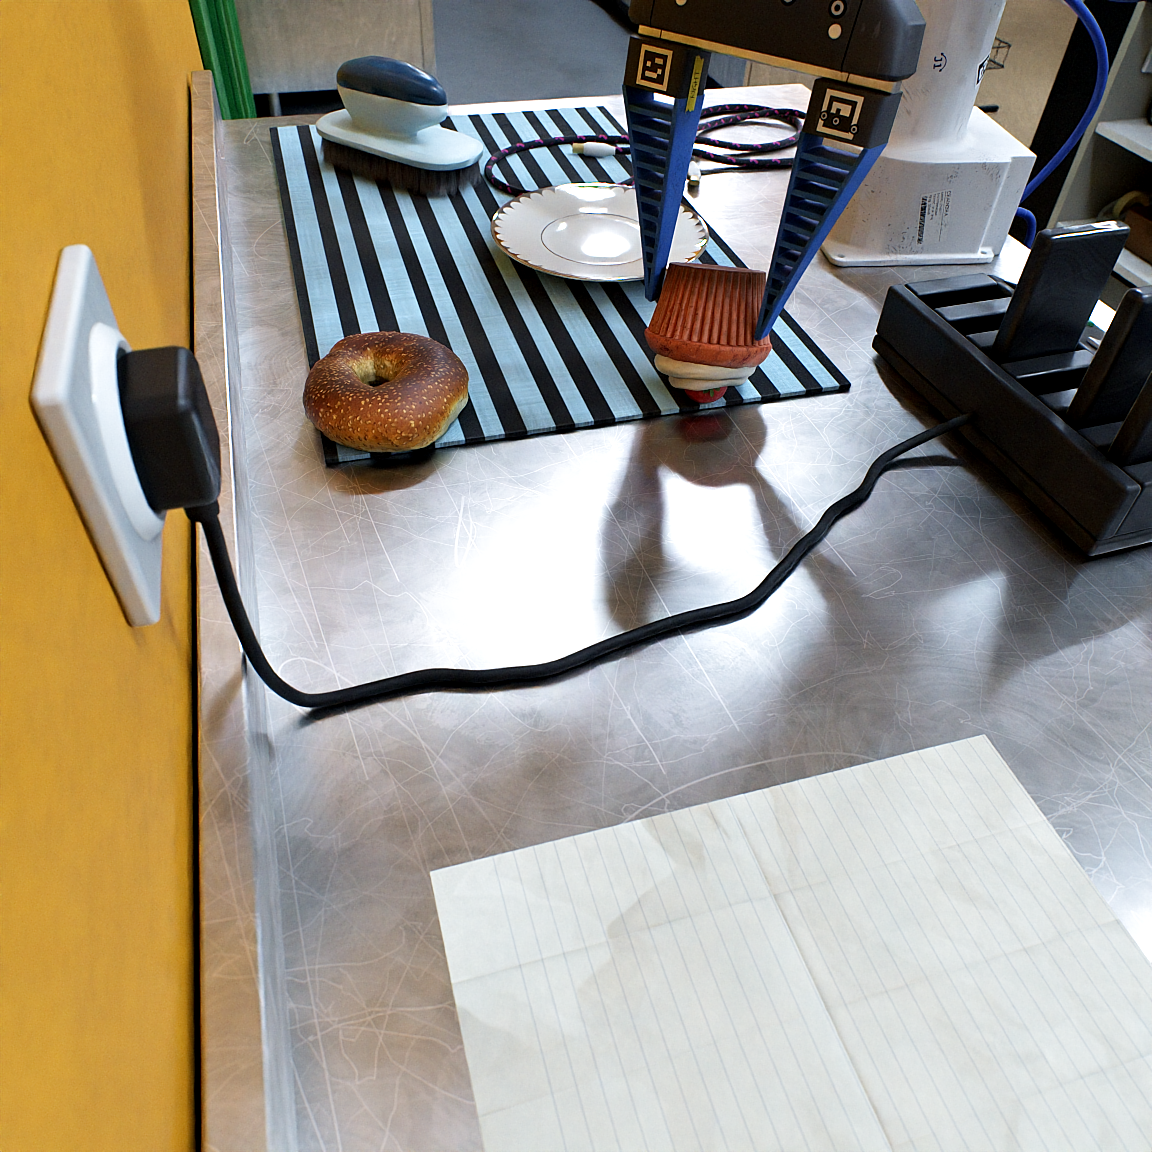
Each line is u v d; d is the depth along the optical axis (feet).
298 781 1.203
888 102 1.388
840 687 1.344
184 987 0.878
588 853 1.143
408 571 1.483
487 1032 0.991
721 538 1.564
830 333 2.059
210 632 1.193
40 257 0.840
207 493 0.927
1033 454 1.611
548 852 1.142
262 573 1.469
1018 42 14.439
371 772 1.216
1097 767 1.260
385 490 1.624
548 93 12.029
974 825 1.189
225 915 0.929
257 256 2.226
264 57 10.475
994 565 1.539
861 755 1.261
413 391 1.647
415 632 1.392
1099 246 1.585
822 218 1.502
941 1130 0.939
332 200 2.436
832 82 1.413
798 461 1.723
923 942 1.077
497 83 12.242
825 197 1.484
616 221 2.327
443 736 1.260
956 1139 0.933
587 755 1.246
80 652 0.748
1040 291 1.614
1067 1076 0.979
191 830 1.025
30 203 0.839
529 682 1.331
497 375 1.872
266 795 1.130
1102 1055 0.995
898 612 1.455
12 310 0.733
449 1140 0.919
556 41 13.663
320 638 1.377
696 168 2.623
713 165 2.725
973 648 1.407
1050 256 1.565
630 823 1.175
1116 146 6.111
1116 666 1.390
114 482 0.834
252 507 1.580
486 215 2.403
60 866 0.622
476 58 12.965
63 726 0.677
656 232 1.690
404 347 1.777
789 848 1.157
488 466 1.682
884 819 1.191
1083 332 1.862
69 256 0.891
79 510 0.812
